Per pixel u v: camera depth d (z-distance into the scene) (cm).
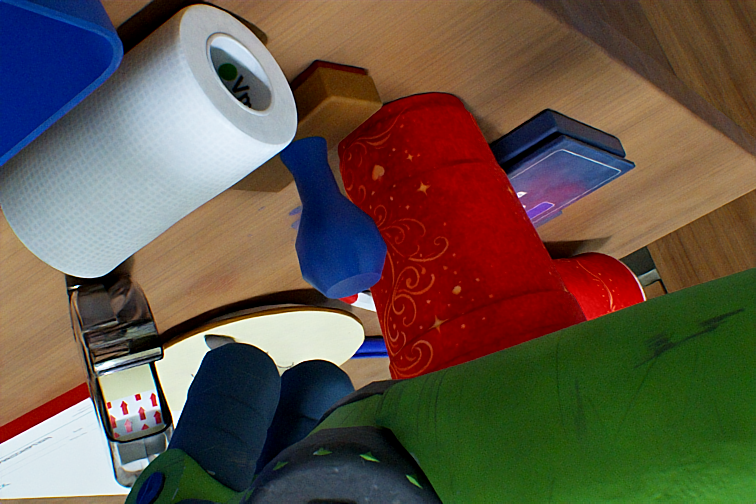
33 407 55.7
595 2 55.3
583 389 8.3
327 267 33.9
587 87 43.5
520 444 8.4
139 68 28.3
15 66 25.4
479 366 9.3
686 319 8.3
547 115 43.8
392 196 37.5
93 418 58.1
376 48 35.2
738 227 164.9
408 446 9.0
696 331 8.2
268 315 51.5
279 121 29.8
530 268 36.4
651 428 7.9
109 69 23.9
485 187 37.5
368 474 8.9
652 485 7.7
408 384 9.7
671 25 173.5
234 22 30.4
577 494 8.0
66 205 29.9
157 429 43.5
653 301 8.9
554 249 61.8
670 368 8.0
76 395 55.0
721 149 56.0
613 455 7.9
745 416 7.6
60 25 24.7
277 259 48.8
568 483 8.0
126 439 43.1
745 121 166.0
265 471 9.2
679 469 7.7
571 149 44.4
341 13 32.6
